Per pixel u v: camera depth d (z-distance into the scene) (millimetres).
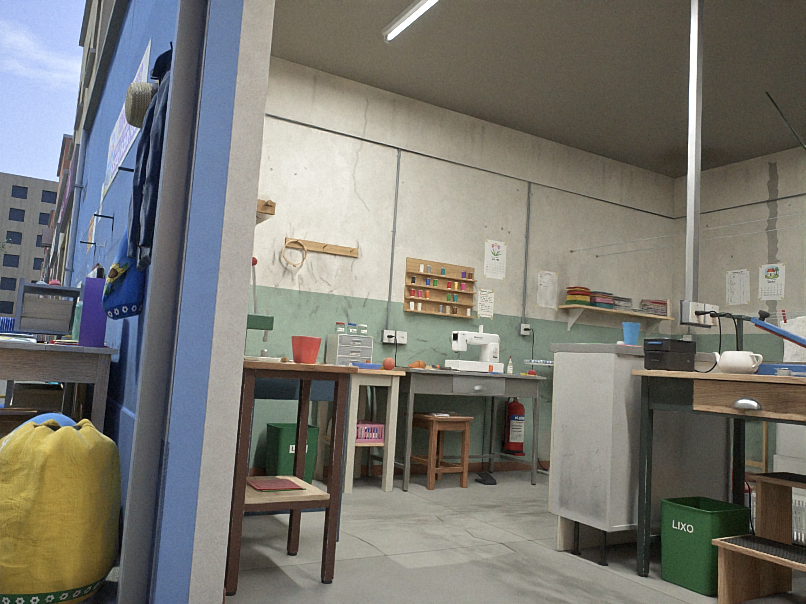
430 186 4747
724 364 2329
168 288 1913
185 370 1878
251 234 1998
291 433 3780
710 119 4743
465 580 2323
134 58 3870
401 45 3937
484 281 4951
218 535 1900
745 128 4867
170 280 1917
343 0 3486
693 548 2373
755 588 2327
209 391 1909
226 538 1911
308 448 3833
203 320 1911
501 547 2789
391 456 3871
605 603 2178
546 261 5281
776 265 5220
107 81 5838
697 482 2871
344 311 4343
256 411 4005
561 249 5372
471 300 4867
